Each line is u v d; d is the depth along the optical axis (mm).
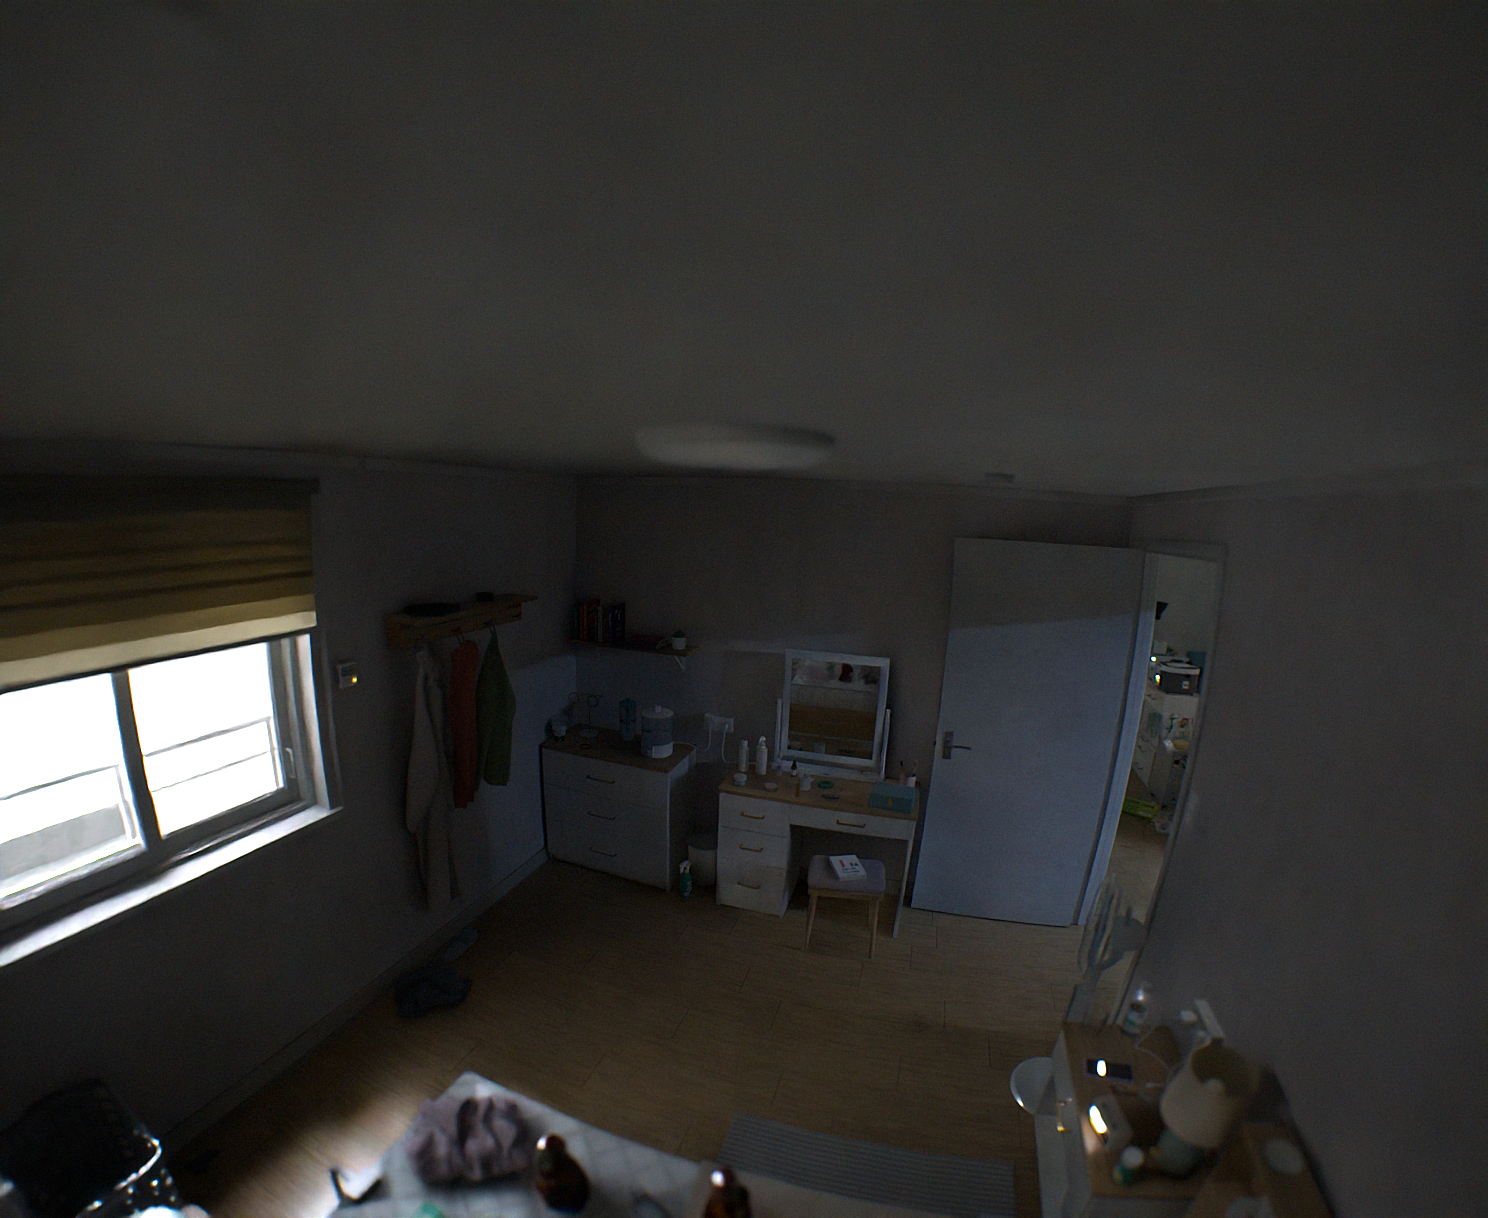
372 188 289
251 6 137
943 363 681
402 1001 2073
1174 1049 1336
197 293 397
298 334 552
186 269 347
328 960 1922
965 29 171
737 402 1032
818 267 430
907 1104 1782
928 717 3072
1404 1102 540
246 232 312
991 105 215
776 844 2939
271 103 195
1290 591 1264
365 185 284
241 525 1619
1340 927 852
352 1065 1742
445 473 2512
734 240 389
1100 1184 966
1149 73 169
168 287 372
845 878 2649
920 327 555
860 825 2791
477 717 2692
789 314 548
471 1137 1157
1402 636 825
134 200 240
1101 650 2614
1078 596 2634
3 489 912
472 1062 1886
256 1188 1145
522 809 3227
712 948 2739
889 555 3057
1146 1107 1158
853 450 1686
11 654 964
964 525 2921
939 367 702
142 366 581
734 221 360
